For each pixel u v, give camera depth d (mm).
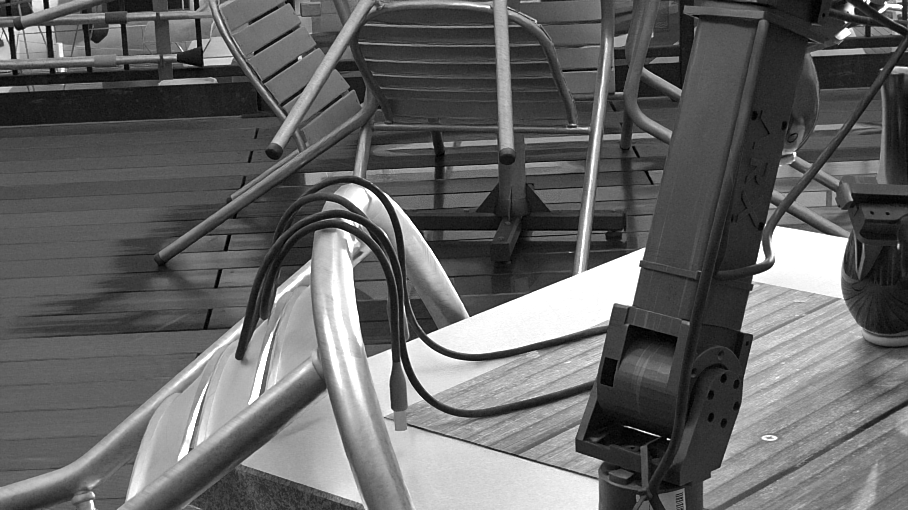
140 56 5727
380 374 1540
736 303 1181
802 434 1388
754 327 1607
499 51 3666
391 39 3965
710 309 1165
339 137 4248
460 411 1432
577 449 1206
